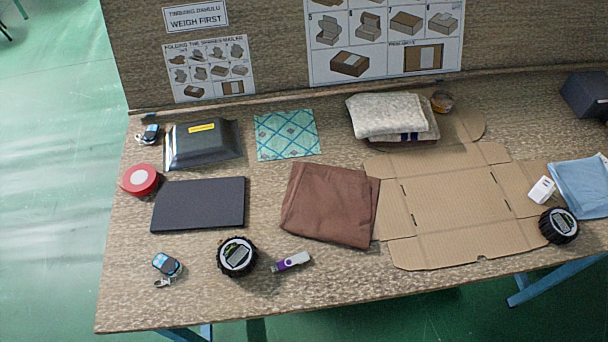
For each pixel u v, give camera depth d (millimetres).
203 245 698
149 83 868
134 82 863
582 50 940
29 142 1953
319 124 875
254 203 750
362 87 947
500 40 907
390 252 673
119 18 791
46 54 2466
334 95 933
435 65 922
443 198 737
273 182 779
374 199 739
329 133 856
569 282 1382
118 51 824
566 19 894
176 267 660
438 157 800
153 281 658
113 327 608
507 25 890
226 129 847
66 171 1817
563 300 1341
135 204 758
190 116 906
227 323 1357
